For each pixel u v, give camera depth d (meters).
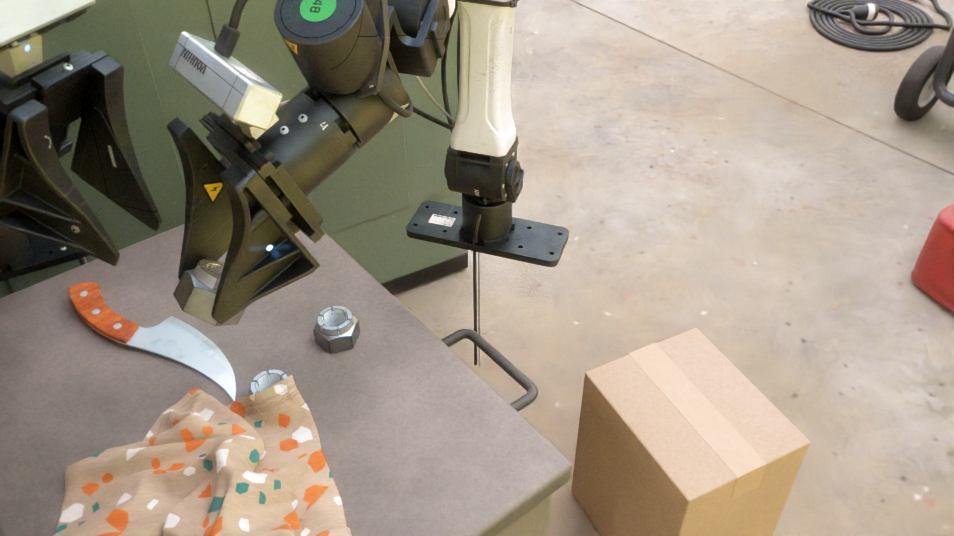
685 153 2.162
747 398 1.159
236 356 0.907
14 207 0.574
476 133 0.917
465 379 0.880
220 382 0.876
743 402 1.153
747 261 1.838
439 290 1.770
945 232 1.655
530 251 1.023
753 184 2.056
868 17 2.715
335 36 0.506
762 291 1.764
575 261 1.840
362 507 0.765
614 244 1.884
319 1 0.518
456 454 0.808
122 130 0.593
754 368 1.601
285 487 0.748
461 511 0.761
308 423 0.828
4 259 0.991
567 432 1.487
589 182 2.067
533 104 2.354
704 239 1.896
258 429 0.830
